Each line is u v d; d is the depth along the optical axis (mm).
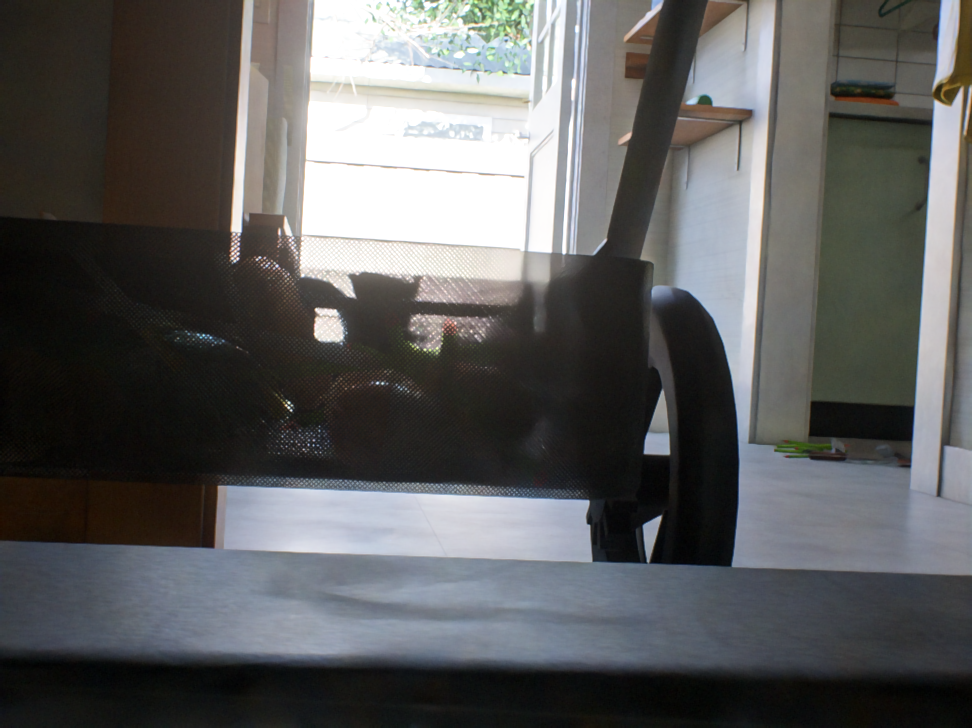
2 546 148
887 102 3722
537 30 4905
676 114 700
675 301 860
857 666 114
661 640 120
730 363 3413
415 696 105
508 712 105
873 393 3546
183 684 103
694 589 146
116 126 1128
